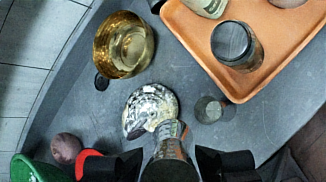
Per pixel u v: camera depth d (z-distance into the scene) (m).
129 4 0.562
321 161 0.908
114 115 0.568
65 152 0.555
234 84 0.428
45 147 0.724
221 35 0.319
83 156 0.532
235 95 0.410
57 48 0.552
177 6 0.489
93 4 0.527
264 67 0.404
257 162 0.401
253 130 0.409
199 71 0.468
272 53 0.397
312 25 0.358
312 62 0.362
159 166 0.223
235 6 0.434
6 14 0.371
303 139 0.969
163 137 0.231
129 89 0.549
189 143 0.242
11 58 0.464
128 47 0.556
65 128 0.664
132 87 0.545
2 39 0.406
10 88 0.522
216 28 0.325
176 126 0.245
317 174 0.909
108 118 0.577
